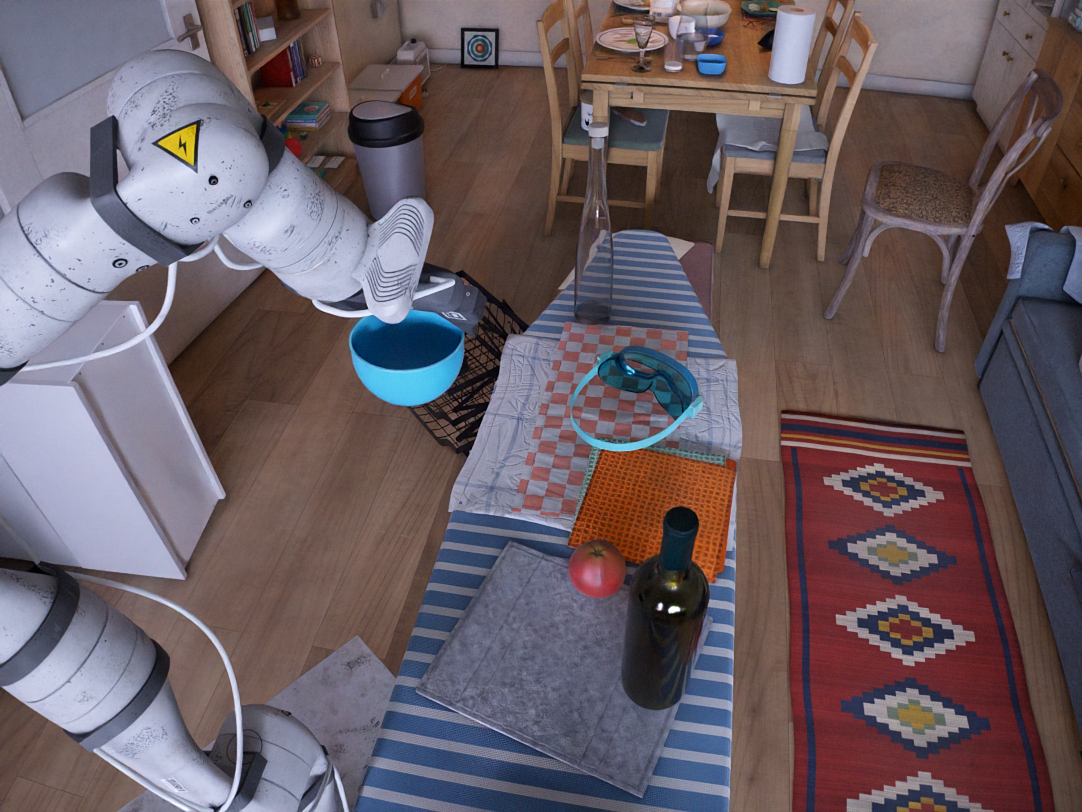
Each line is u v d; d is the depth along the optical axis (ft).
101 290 1.356
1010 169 7.777
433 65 15.657
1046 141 10.142
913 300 9.440
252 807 1.999
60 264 1.268
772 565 6.647
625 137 9.473
